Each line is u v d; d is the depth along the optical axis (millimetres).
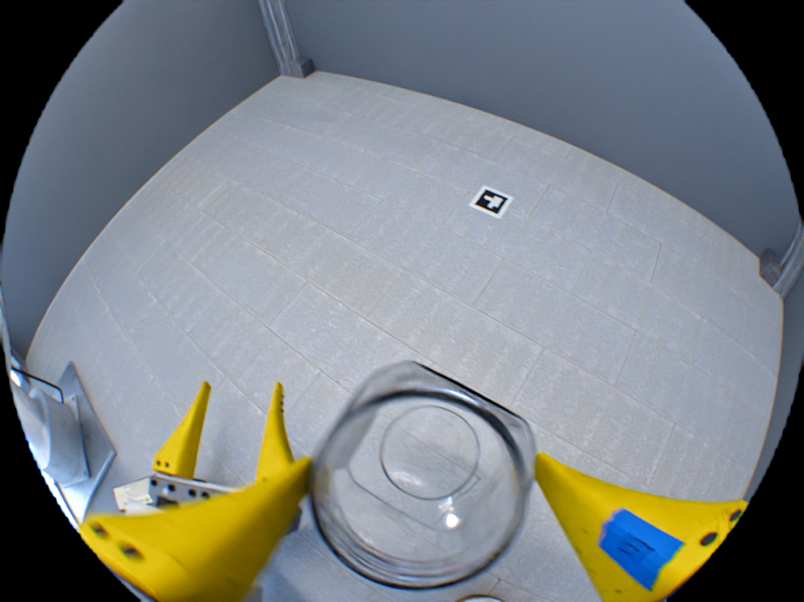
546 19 364
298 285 425
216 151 593
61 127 345
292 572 268
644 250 403
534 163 491
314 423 343
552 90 453
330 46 622
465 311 388
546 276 399
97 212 510
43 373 396
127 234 518
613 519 57
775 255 334
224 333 403
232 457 330
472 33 450
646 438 296
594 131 461
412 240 441
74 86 318
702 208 415
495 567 259
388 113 582
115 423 352
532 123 523
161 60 465
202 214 510
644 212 433
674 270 384
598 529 61
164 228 508
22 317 392
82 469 302
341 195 491
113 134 466
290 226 473
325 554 277
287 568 270
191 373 380
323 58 661
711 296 360
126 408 362
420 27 488
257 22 582
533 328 371
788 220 271
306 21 591
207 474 321
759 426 260
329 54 643
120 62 388
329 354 379
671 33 256
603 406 321
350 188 496
